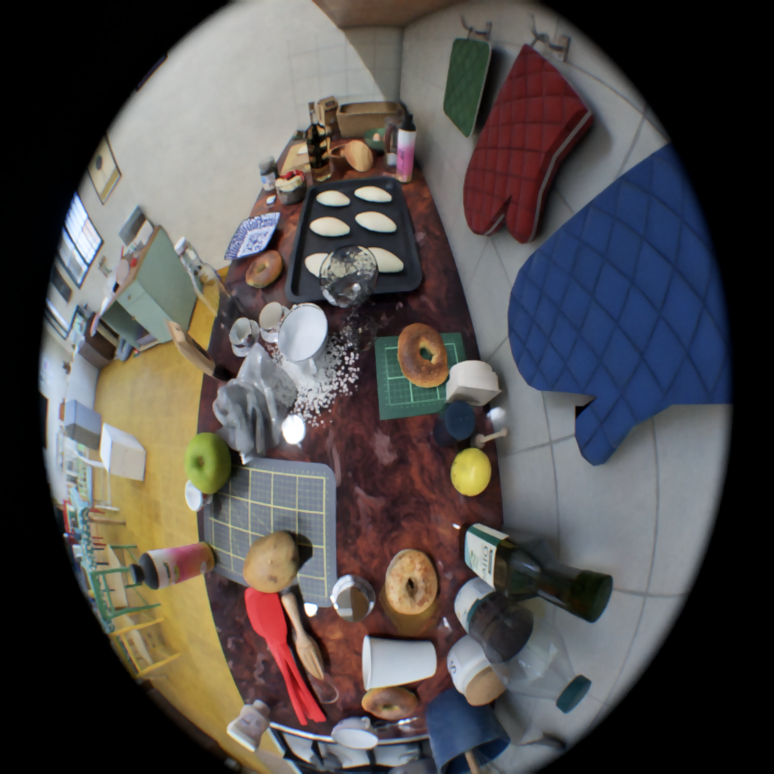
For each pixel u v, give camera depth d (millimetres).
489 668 168
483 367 325
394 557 307
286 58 386
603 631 63
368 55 481
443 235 517
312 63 464
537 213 167
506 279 295
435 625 274
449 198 454
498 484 350
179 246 218
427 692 220
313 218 523
